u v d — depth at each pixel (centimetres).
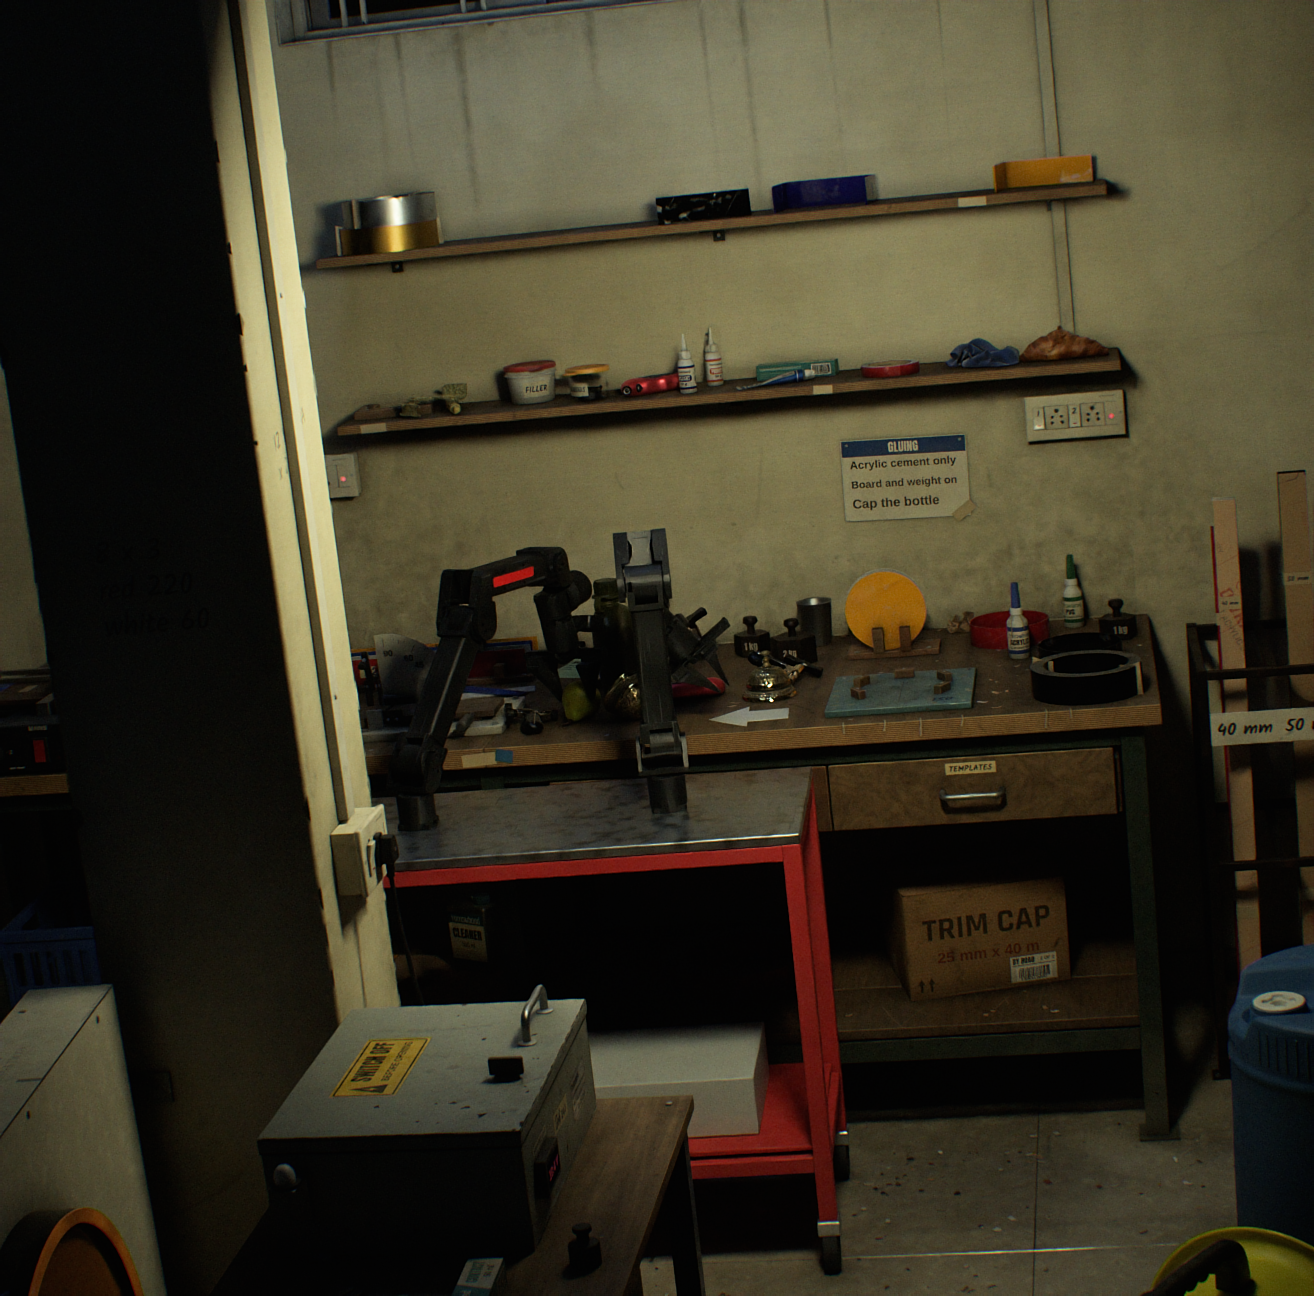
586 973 497.7
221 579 304.4
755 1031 433.3
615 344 500.5
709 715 453.7
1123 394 488.6
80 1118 294.2
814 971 439.1
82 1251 278.3
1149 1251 406.9
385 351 507.4
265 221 304.8
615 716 460.1
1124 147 478.2
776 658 484.8
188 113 292.5
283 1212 271.7
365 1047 293.5
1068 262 483.6
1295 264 478.5
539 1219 271.6
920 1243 419.1
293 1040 316.6
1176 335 484.6
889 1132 464.6
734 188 490.4
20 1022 301.3
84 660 309.3
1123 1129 454.3
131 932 316.5
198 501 302.7
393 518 514.8
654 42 486.4
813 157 487.0
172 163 294.0
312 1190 270.6
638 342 499.7
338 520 516.5
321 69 496.6
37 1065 286.5
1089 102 477.3
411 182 499.1
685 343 482.8
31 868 543.6
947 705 439.7
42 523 306.2
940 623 503.6
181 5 289.8
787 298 493.7
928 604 503.1
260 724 307.8
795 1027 458.1
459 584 435.4
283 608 305.3
